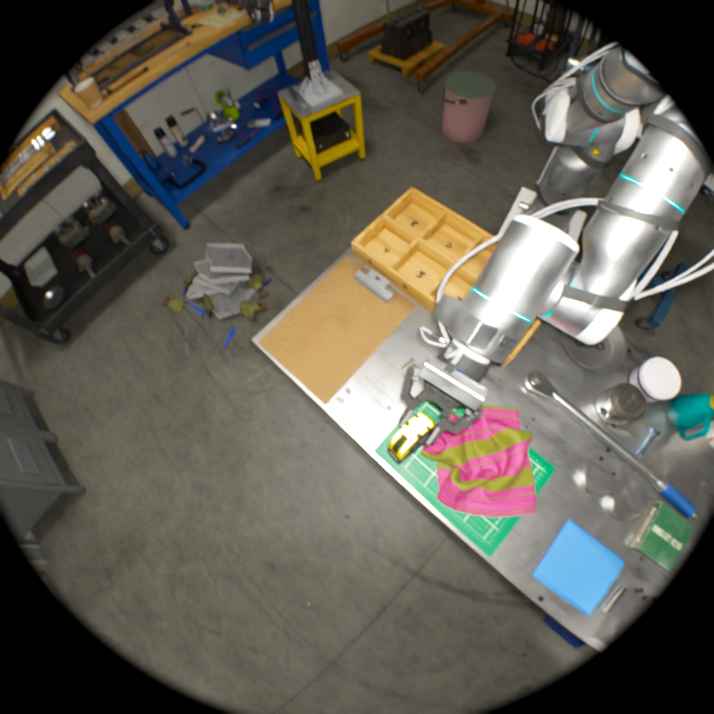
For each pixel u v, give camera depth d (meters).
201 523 1.481
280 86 2.316
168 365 1.787
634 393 0.641
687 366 1.541
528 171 2.078
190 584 1.384
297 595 1.344
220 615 1.329
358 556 1.386
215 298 1.850
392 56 2.516
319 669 1.226
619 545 0.590
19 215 1.262
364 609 1.306
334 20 2.468
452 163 2.147
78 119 1.688
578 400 0.704
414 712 1.124
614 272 0.446
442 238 0.873
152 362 1.802
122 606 1.353
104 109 1.299
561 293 0.492
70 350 1.880
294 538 1.432
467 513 0.642
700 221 1.852
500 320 0.449
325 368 0.776
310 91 1.780
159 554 1.439
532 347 0.756
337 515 1.454
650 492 0.619
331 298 0.842
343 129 2.007
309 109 1.758
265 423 1.629
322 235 2.014
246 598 1.351
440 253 0.807
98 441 1.661
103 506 1.535
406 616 1.283
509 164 2.111
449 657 1.207
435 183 2.093
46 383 1.814
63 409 1.744
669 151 0.357
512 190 2.028
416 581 1.331
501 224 1.939
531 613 1.238
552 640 1.184
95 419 1.707
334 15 2.433
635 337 1.624
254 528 1.458
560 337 0.759
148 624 1.321
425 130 2.286
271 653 1.261
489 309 0.452
